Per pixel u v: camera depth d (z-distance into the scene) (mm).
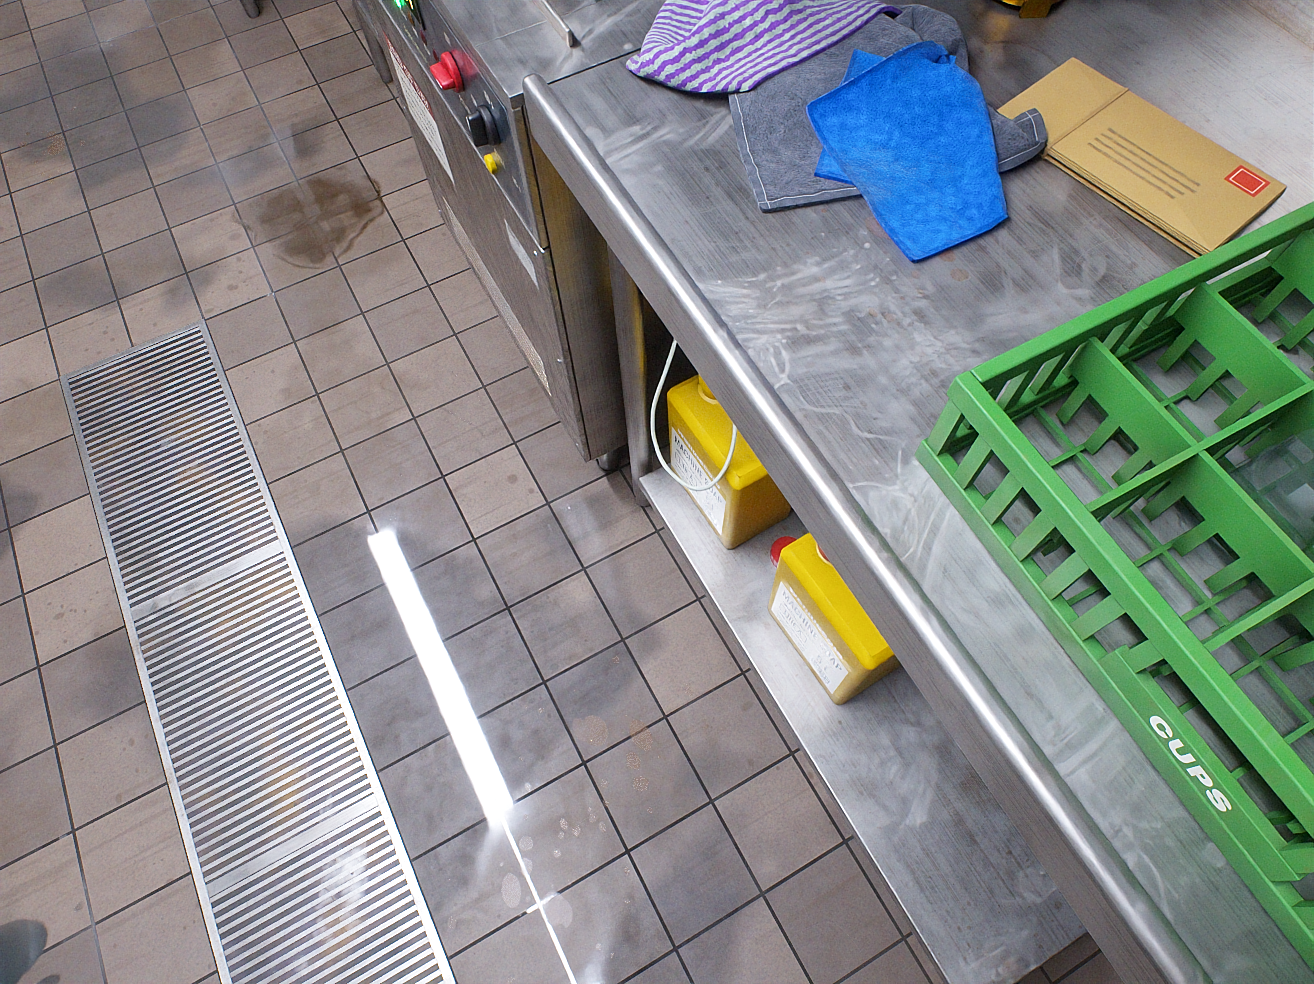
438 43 953
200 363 1699
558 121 734
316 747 1350
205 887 1259
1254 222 693
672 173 732
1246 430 524
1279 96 761
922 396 623
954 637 518
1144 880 474
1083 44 799
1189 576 545
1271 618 505
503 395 1650
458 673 1400
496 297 1477
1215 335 564
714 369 641
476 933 1225
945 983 1071
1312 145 732
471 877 1259
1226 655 531
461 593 1464
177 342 1724
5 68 2131
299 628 1441
